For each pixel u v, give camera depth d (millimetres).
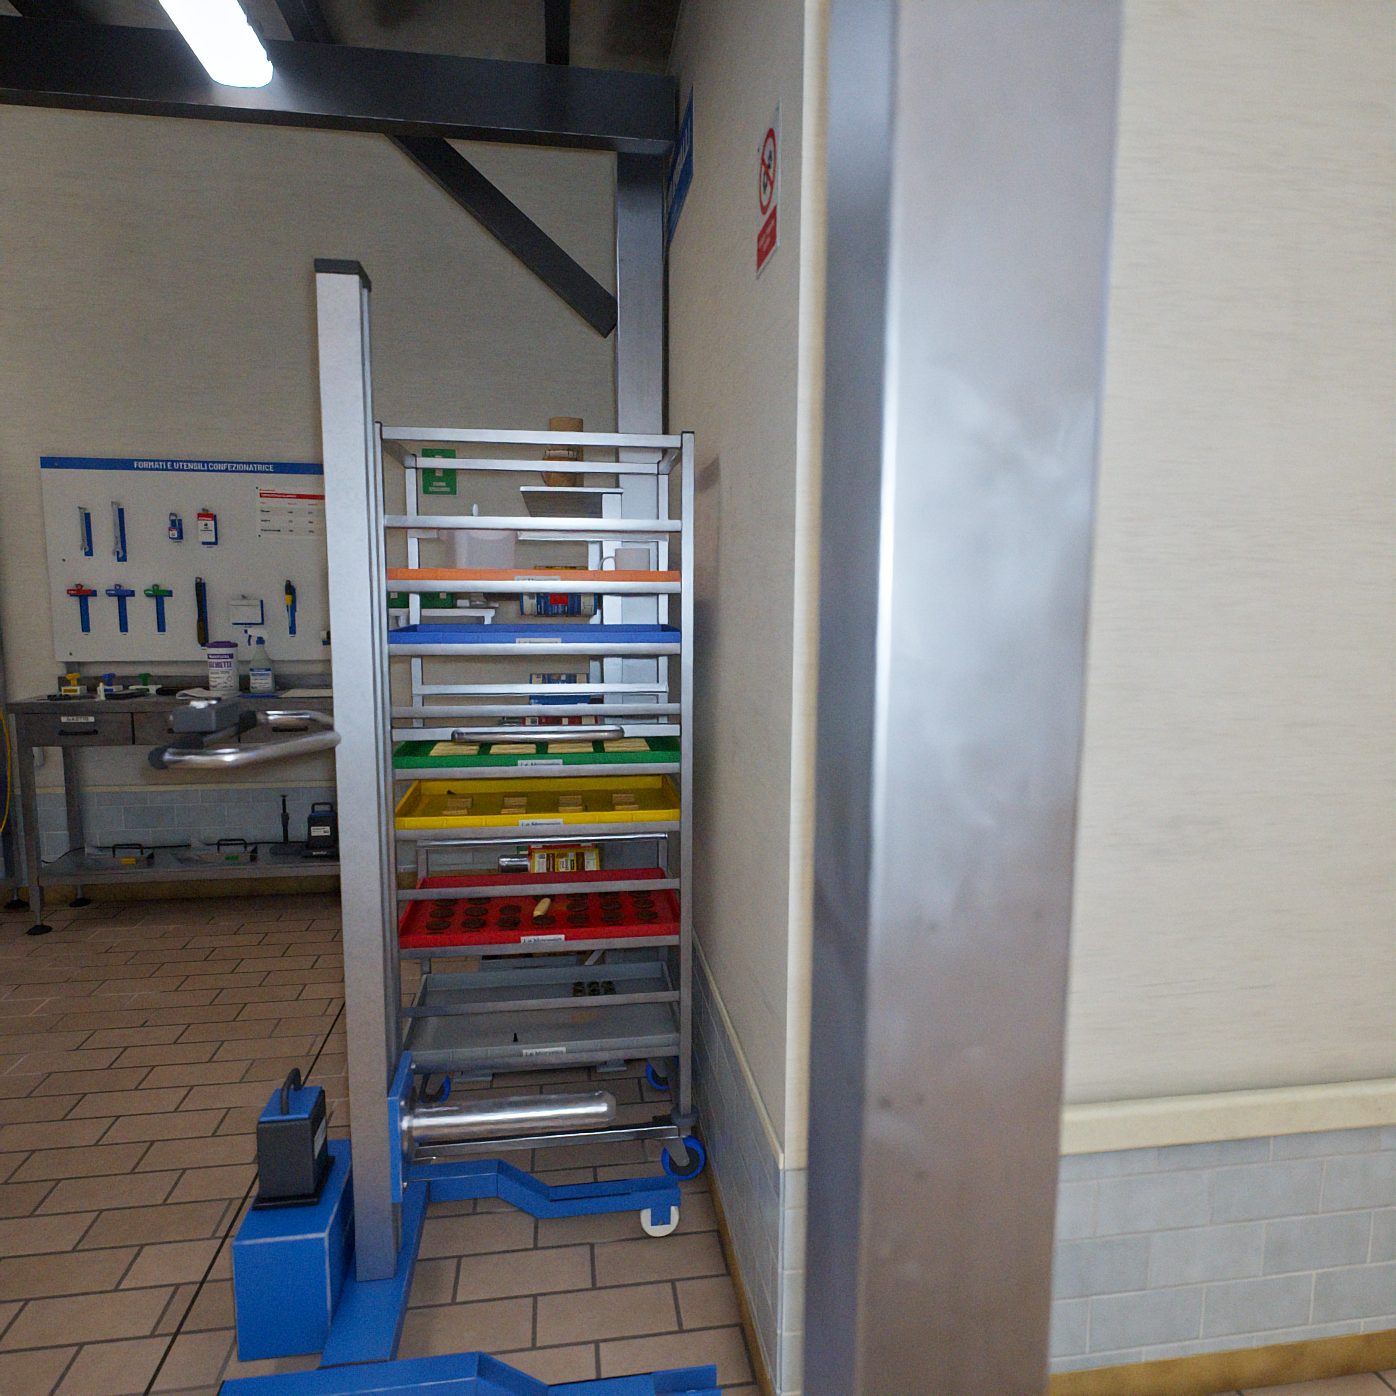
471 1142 1966
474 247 3820
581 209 3865
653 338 2650
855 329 555
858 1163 568
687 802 1949
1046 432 524
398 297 3798
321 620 3866
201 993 3023
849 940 581
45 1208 1981
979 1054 563
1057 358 520
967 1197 573
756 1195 1558
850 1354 589
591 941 1979
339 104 2266
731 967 1795
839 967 602
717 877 1943
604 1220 1954
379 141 3720
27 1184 2059
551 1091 2451
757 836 1544
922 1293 576
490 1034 2118
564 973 2396
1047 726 545
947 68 492
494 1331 1662
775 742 1408
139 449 3718
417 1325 1674
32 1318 1685
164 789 3875
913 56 488
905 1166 564
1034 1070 570
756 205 1494
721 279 1813
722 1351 1622
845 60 568
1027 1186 579
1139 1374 1514
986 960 556
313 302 3752
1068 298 516
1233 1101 1453
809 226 1228
